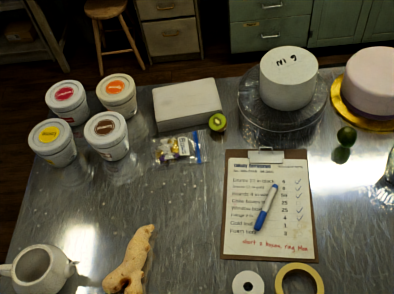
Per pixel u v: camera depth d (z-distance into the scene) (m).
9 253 0.955
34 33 2.819
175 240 0.928
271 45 2.452
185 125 1.131
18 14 2.951
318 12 2.260
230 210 0.956
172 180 1.032
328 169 1.001
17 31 2.758
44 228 0.987
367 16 2.290
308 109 1.030
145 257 0.881
